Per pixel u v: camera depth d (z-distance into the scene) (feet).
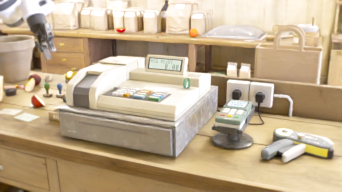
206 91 4.217
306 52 4.403
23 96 5.273
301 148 3.400
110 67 4.085
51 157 3.925
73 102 3.800
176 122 3.372
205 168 3.246
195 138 3.862
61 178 3.976
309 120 4.316
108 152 3.555
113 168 3.565
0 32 17.268
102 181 3.749
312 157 3.418
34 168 4.082
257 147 3.642
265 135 3.918
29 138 3.864
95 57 15.988
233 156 3.462
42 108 4.774
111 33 14.839
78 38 15.346
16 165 4.193
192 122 3.722
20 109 4.740
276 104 4.485
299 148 3.385
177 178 3.255
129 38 14.346
